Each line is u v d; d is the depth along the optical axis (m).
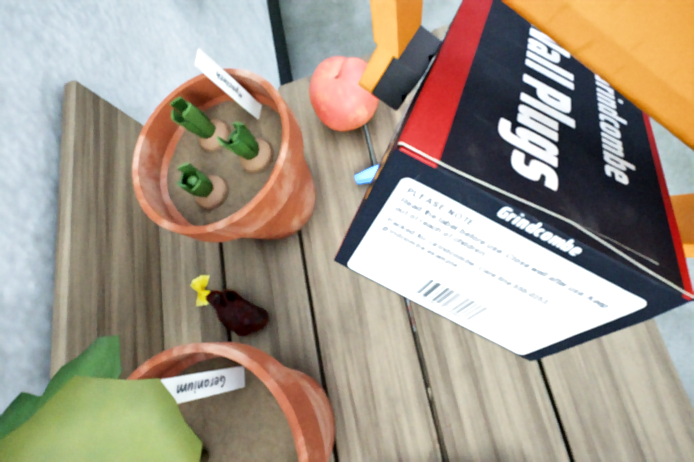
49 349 0.364
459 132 0.083
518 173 0.082
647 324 0.342
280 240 0.464
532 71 0.112
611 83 0.073
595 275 0.081
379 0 0.087
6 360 0.327
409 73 0.100
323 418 0.335
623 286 0.081
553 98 0.106
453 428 0.363
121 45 0.585
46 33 0.456
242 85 0.367
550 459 0.337
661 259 0.081
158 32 0.696
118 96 0.549
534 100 0.102
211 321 0.462
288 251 0.457
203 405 0.302
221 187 0.353
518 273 0.089
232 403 0.294
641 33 0.063
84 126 0.440
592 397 0.339
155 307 0.474
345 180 0.460
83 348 0.368
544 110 0.101
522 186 0.080
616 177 0.094
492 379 0.365
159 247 0.511
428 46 0.105
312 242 0.451
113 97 0.538
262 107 0.374
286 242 0.461
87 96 0.456
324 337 0.419
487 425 0.356
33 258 0.372
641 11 0.061
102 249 0.420
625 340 0.343
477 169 0.078
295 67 1.606
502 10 0.130
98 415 0.155
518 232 0.080
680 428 0.318
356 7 1.597
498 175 0.079
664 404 0.325
